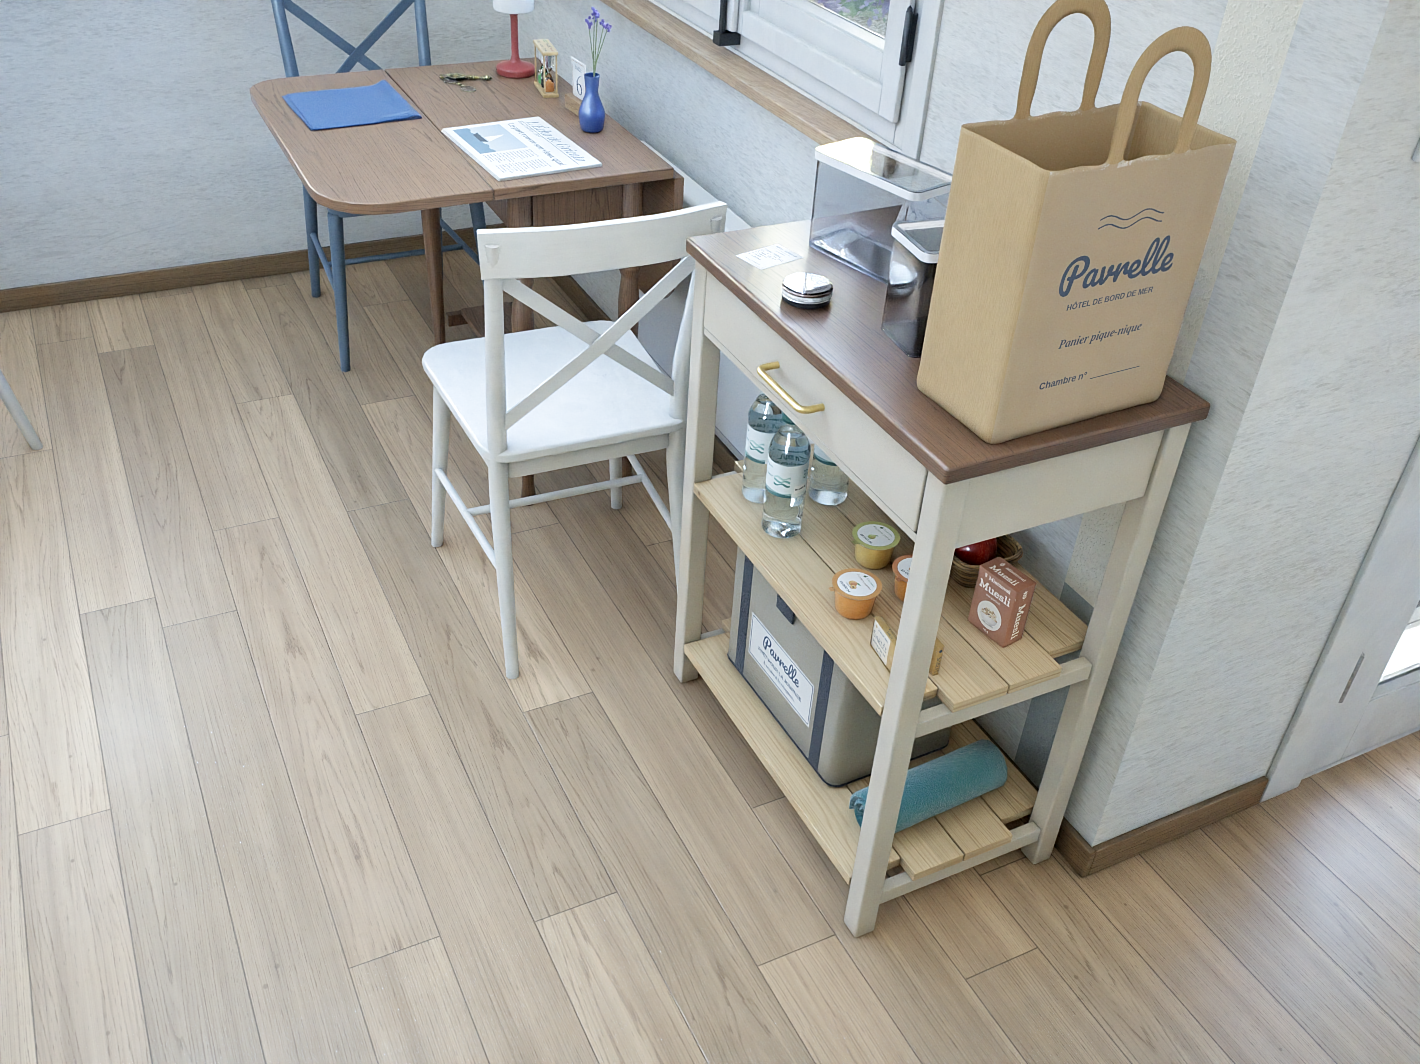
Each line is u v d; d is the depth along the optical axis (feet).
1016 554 6.216
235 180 11.294
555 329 8.147
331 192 7.365
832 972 6.144
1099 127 4.800
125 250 11.198
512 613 7.479
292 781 6.915
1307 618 6.305
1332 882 6.776
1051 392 4.758
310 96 8.652
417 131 8.256
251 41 10.728
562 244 6.091
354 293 11.684
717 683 7.264
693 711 7.536
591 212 8.076
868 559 6.274
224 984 5.899
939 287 4.781
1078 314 4.589
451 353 7.812
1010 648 5.893
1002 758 6.594
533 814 6.828
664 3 8.865
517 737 7.280
